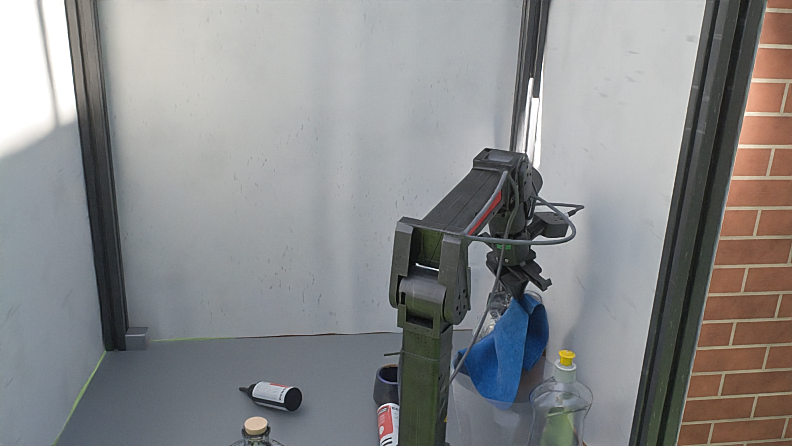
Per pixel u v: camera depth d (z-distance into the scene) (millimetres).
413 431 838
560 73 1221
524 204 1013
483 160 922
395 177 1368
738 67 696
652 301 900
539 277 993
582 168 1133
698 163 725
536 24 1276
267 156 1316
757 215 1579
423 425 827
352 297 1437
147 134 1267
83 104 1193
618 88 992
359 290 1435
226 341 1410
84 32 1164
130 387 1231
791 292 1666
